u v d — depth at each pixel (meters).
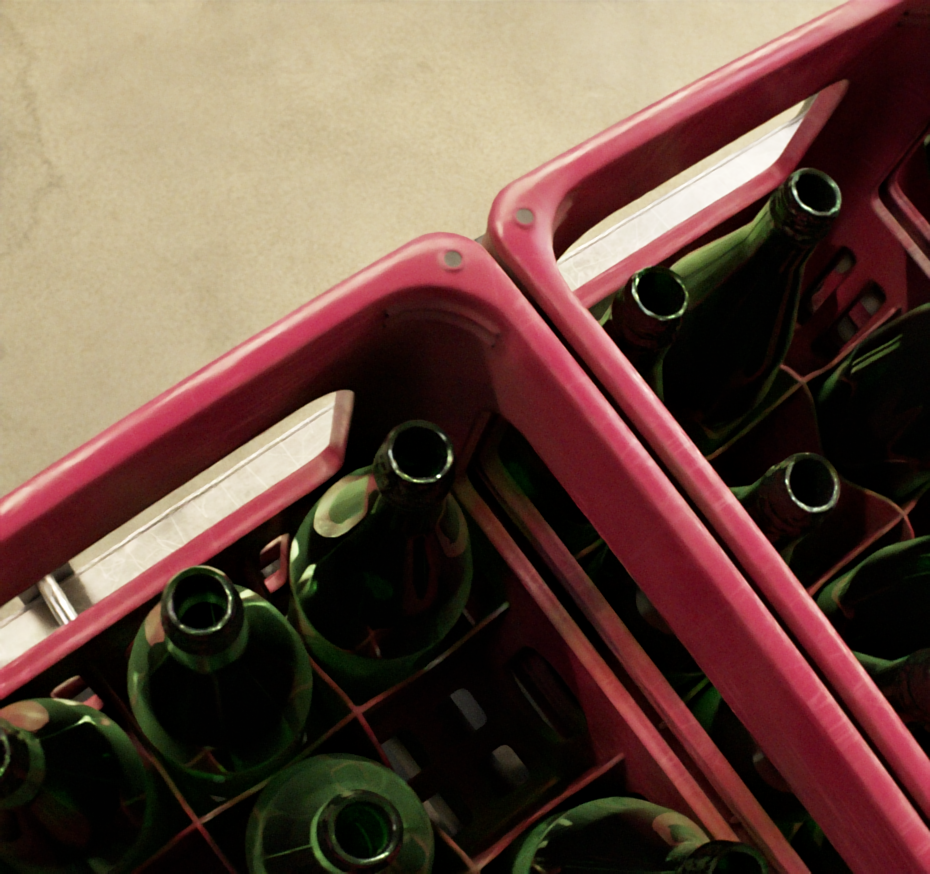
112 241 1.520
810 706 0.404
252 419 0.447
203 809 0.688
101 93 1.591
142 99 1.596
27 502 0.387
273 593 0.718
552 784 0.723
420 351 0.485
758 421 0.694
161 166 1.566
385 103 1.646
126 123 1.580
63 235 1.513
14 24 1.612
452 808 0.733
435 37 1.698
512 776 1.035
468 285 0.436
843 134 0.650
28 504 0.387
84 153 1.557
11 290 1.478
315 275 1.545
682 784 0.560
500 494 0.595
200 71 1.624
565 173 0.458
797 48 0.499
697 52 1.762
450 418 0.534
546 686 0.718
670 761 0.563
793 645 0.411
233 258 1.536
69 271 1.498
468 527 0.603
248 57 1.642
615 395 0.436
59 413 1.436
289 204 1.573
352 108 1.636
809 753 0.421
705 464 0.427
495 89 1.681
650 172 0.506
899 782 0.426
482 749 0.725
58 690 0.673
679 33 1.769
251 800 0.623
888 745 0.404
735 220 0.685
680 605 0.446
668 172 0.522
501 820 0.712
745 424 0.758
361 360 0.472
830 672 0.411
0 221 1.507
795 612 0.414
